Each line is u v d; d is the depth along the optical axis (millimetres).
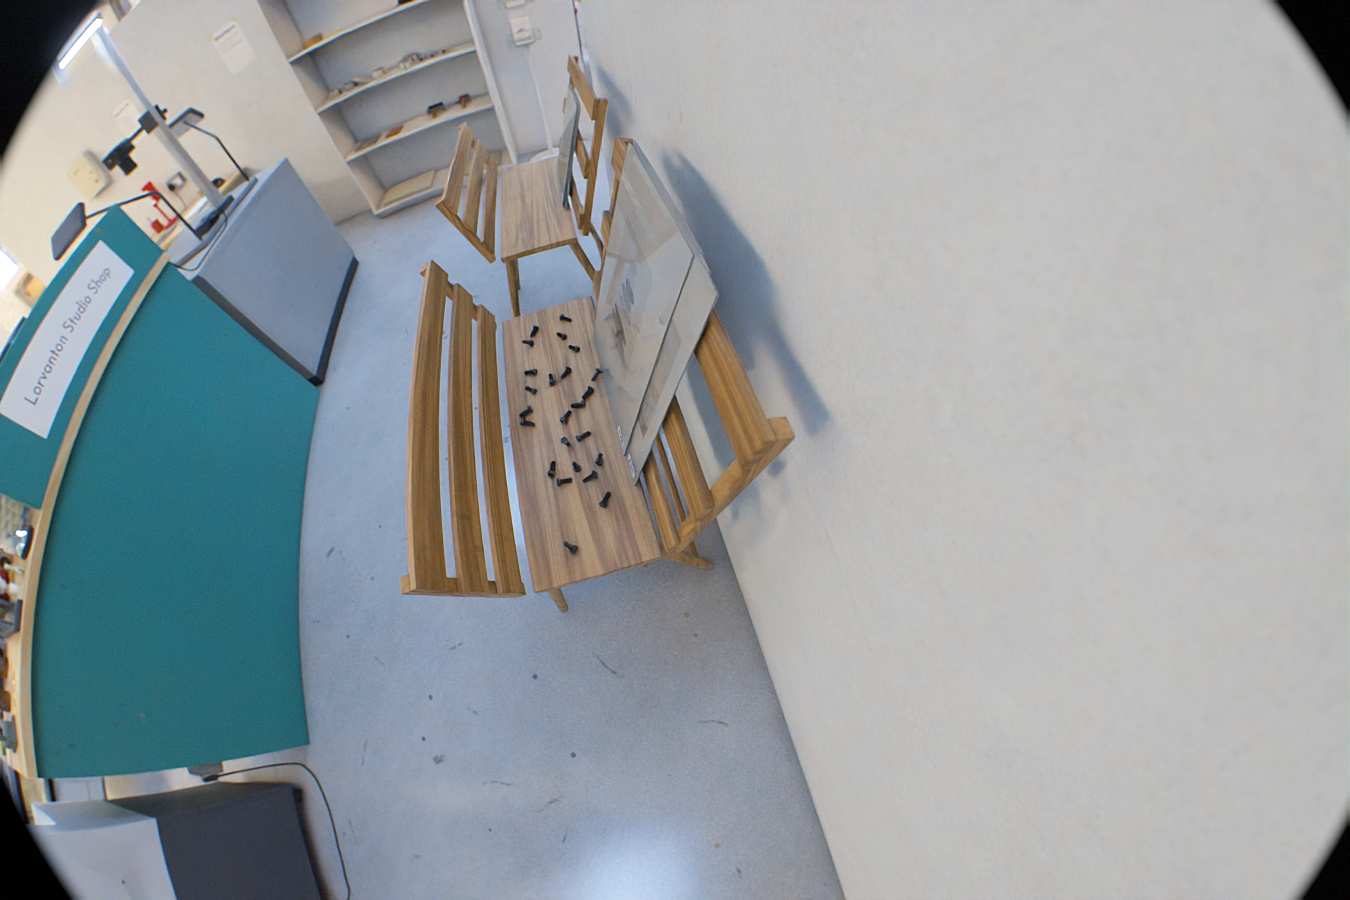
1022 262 124
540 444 679
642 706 980
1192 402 73
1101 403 109
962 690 229
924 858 301
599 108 644
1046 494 145
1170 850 62
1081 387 116
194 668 568
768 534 662
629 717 967
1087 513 124
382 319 1600
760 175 312
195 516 708
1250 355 50
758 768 907
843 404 315
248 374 1002
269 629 881
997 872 182
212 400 827
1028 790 162
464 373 610
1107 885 88
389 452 1298
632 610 1089
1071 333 114
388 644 1020
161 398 625
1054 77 73
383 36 1215
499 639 1046
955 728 241
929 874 290
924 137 142
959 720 235
